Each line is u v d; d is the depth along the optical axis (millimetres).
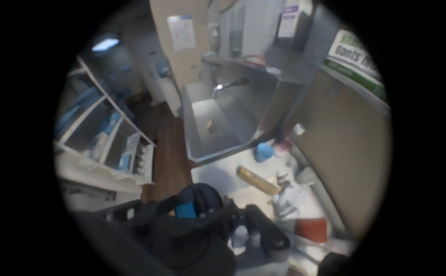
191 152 409
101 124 565
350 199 117
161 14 344
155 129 1745
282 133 400
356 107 92
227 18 336
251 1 150
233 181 320
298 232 173
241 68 293
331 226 154
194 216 82
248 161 366
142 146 1135
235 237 195
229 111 838
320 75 153
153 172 1177
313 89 196
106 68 1327
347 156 138
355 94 85
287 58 220
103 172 498
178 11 382
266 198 275
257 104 454
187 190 107
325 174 220
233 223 63
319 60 130
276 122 353
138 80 2416
